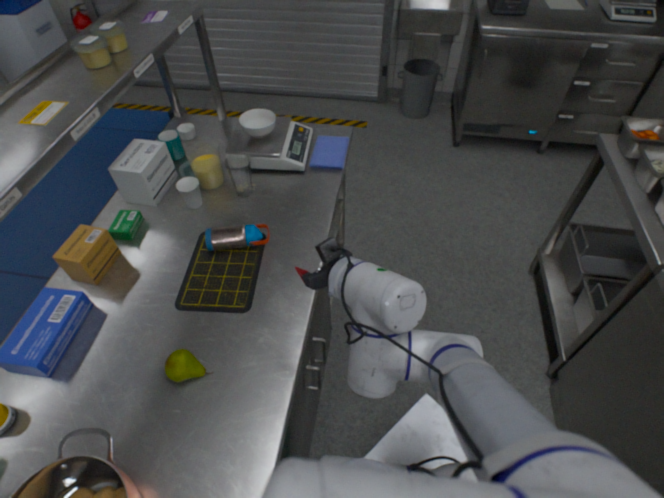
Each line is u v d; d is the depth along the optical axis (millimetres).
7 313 1158
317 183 1444
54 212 1432
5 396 957
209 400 944
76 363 1010
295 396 1049
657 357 1141
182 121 1728
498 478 310
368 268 766
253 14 3123
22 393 961
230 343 1039
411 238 2462
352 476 234
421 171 2877
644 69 2369
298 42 3237
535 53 2389
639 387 1202
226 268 1197
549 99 2584
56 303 1052
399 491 223
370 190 2755
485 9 2504
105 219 1346
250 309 1105
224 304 1114
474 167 2896
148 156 1322
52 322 1015
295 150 1496
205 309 1105
